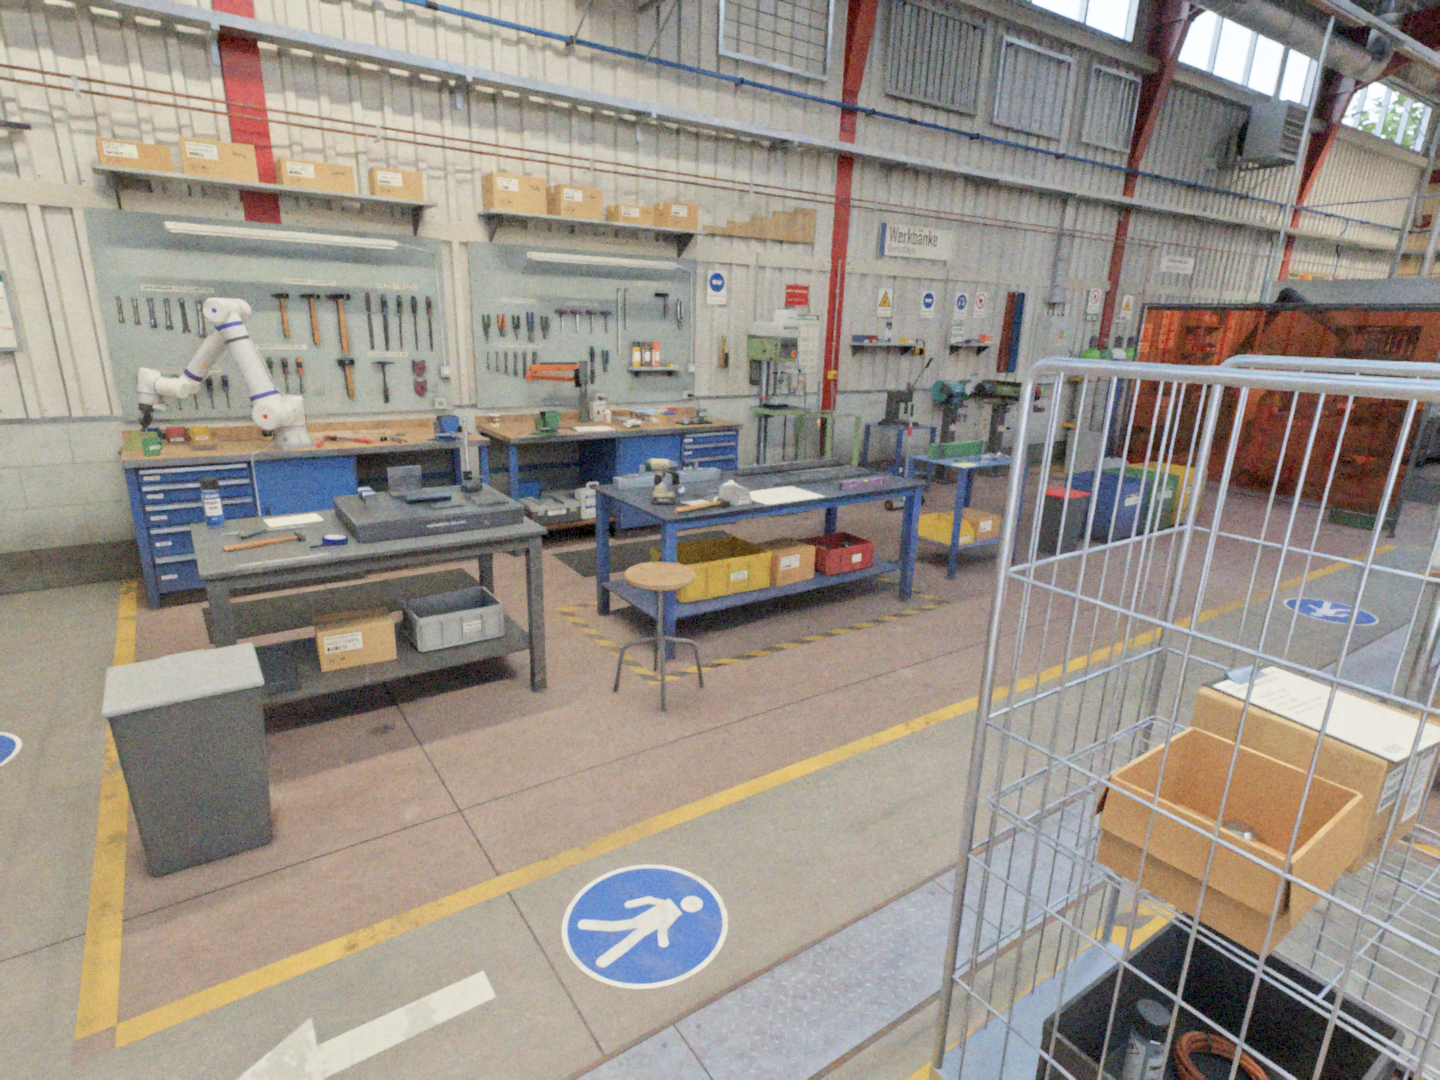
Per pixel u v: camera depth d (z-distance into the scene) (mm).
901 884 2546
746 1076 1893
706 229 6765
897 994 2134
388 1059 1912
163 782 2411
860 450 8518
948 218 8214
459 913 2367
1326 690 1563
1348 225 13933
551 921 2346
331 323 5335
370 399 5588
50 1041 1945
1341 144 13085
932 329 8738
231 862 2558
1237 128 11153
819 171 7316
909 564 5024
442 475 5942
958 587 5404
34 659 3923
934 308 8673
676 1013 2055
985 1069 1752
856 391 8266
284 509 4805
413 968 2170
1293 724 1431
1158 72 9656
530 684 3809
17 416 4610
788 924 2363
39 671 3802
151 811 2416
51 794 2882
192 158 4534
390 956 2207
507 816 2820
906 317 8420
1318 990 1681
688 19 6284
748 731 3443
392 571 5354
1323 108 12350
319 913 2355
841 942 2302
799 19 6846
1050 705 3774
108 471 4876
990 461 5630
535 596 3598
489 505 3569
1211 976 1862
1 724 3334
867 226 7845
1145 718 1943
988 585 5466
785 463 5126
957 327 8831
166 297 4810
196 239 4823
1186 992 1917
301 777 3017
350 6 4995
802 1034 2007
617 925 2337
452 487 3898
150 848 2446
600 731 3405
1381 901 2476
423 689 3728
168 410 4656
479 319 5877
